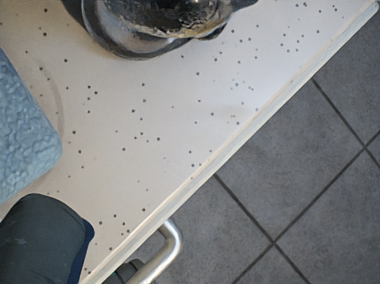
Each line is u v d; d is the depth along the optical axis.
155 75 0.339
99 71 0.332
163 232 0.430
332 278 1.250
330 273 1.248
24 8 0.321
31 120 0.304
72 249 0.122
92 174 0.334
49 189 0.329
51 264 0.116
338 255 1.250
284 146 1.210
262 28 0.353
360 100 1.245
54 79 0.327
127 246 0.359
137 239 0.360
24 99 0.303
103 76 0.333
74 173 0.331
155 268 0.428
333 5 0.362
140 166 0.340
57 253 0.118
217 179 1.181
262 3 0.352
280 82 0.357
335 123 1.234
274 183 1.209
